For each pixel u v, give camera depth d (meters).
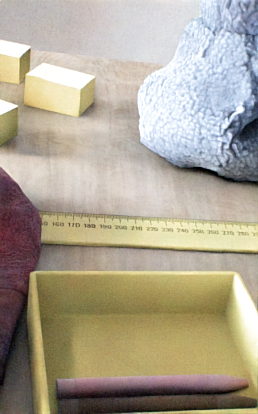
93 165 0.541
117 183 0.521
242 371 0.359
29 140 0.565
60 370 0.344
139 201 0.502
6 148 0.548
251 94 0.516
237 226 0.482
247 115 0.515
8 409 0.323
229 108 0.515
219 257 0.452
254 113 0.516
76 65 0.728
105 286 0.374
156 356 0.361
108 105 0.646
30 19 2.039
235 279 0.382
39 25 2.048
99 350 0.359
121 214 0.483
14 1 2.013
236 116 0.511
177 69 0.541
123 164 0.548
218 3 0.520
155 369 0.352
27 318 0.372
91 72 0.716
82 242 0.444
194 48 0.545
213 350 0.370
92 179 0.521
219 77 0.521
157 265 0.436
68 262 0.428
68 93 0.608
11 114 0.554
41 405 0.288
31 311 0.347
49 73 0.622
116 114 0.631
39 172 0.521
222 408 0.326
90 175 0.526
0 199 0.443
